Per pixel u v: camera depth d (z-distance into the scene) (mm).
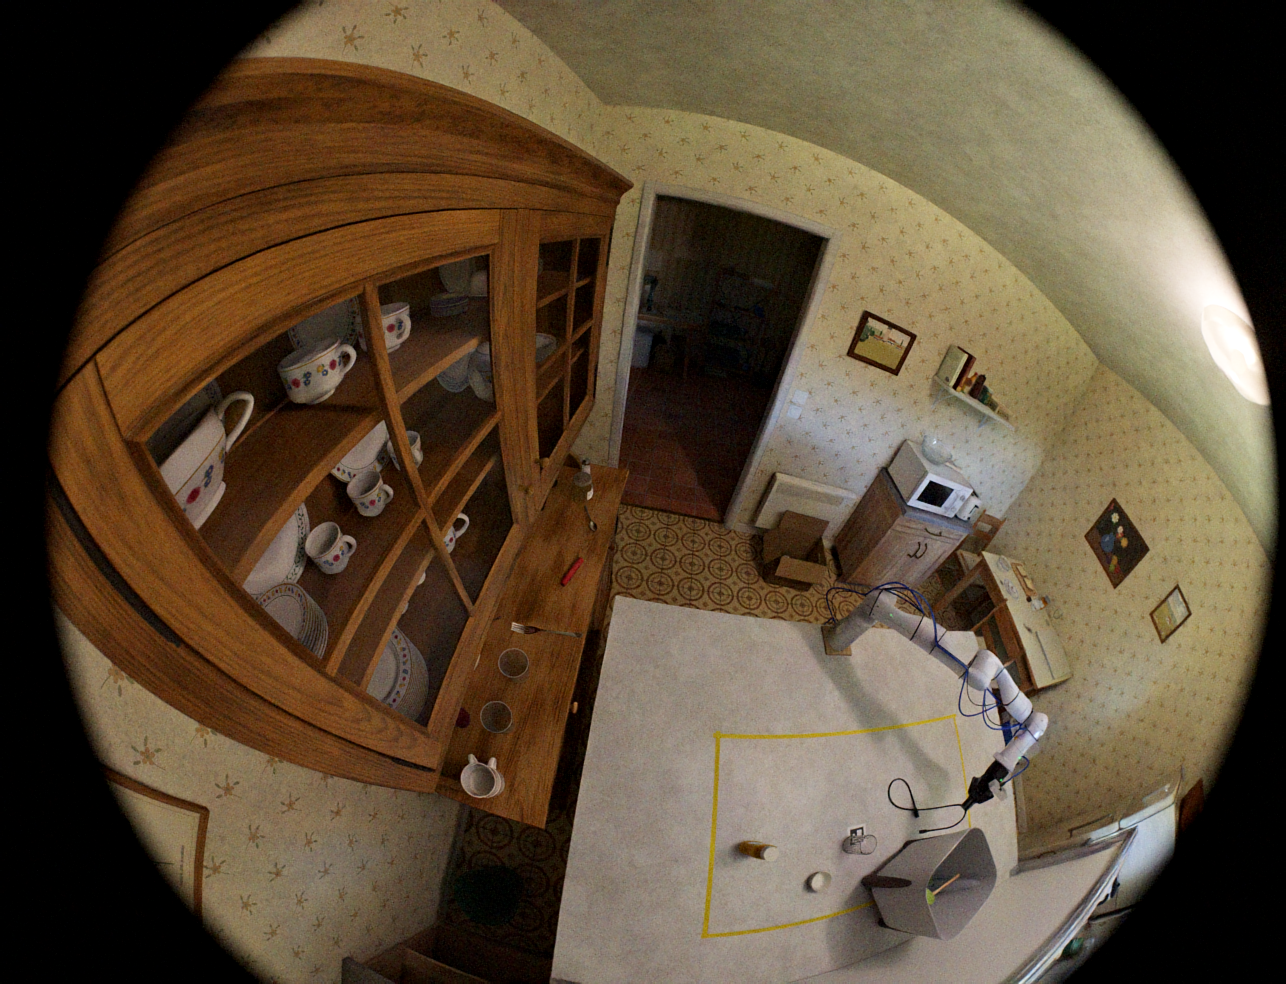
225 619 96
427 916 508
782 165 1051
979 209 705
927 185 804
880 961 271
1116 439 987
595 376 1137
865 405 1847
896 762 848
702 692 1005
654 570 2282
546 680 833
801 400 1883
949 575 2720
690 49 405
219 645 87
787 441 2099
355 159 96
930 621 830
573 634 941
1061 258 520
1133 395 770
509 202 322
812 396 1870
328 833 296
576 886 533
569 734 1079
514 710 755
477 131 181
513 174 291
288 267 100
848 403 1860
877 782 800
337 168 88
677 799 757
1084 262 396
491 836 1012
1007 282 1083
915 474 1770
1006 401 1575
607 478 1438
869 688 1062
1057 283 736
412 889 505
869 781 805
